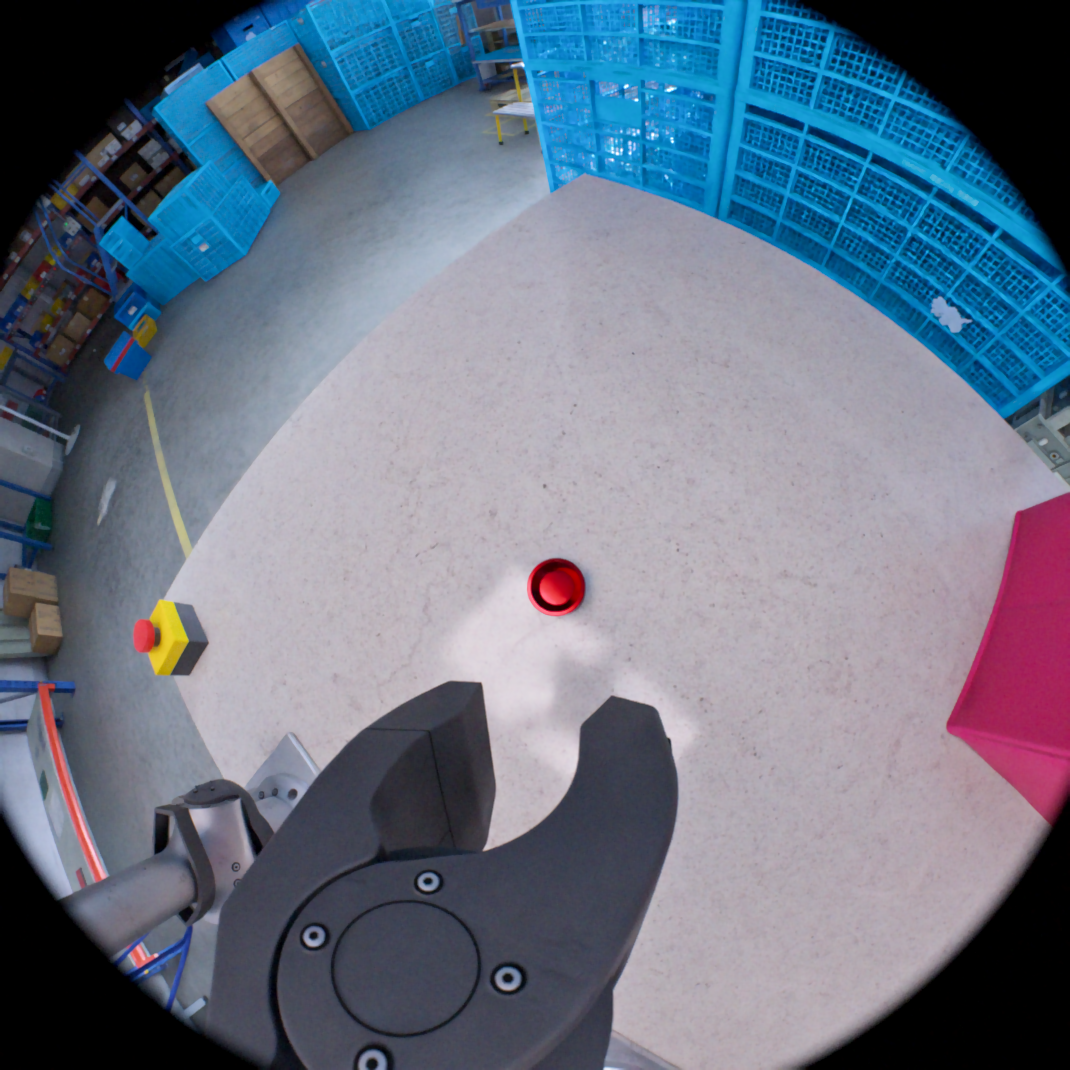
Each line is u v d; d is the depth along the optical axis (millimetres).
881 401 308
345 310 1544
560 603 302
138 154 2209
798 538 298
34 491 1887
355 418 417
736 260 383
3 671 1226
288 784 303
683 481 330
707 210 549
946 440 282
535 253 437
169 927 938
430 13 1741
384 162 2053
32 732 1122
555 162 670
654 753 88
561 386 376
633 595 315
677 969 214
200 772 1116
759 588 295
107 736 1276
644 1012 202
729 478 323
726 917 223
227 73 1436
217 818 202
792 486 309
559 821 66
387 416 408
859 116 256
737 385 342
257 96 1738
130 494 1640
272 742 340
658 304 383
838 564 285
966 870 169
